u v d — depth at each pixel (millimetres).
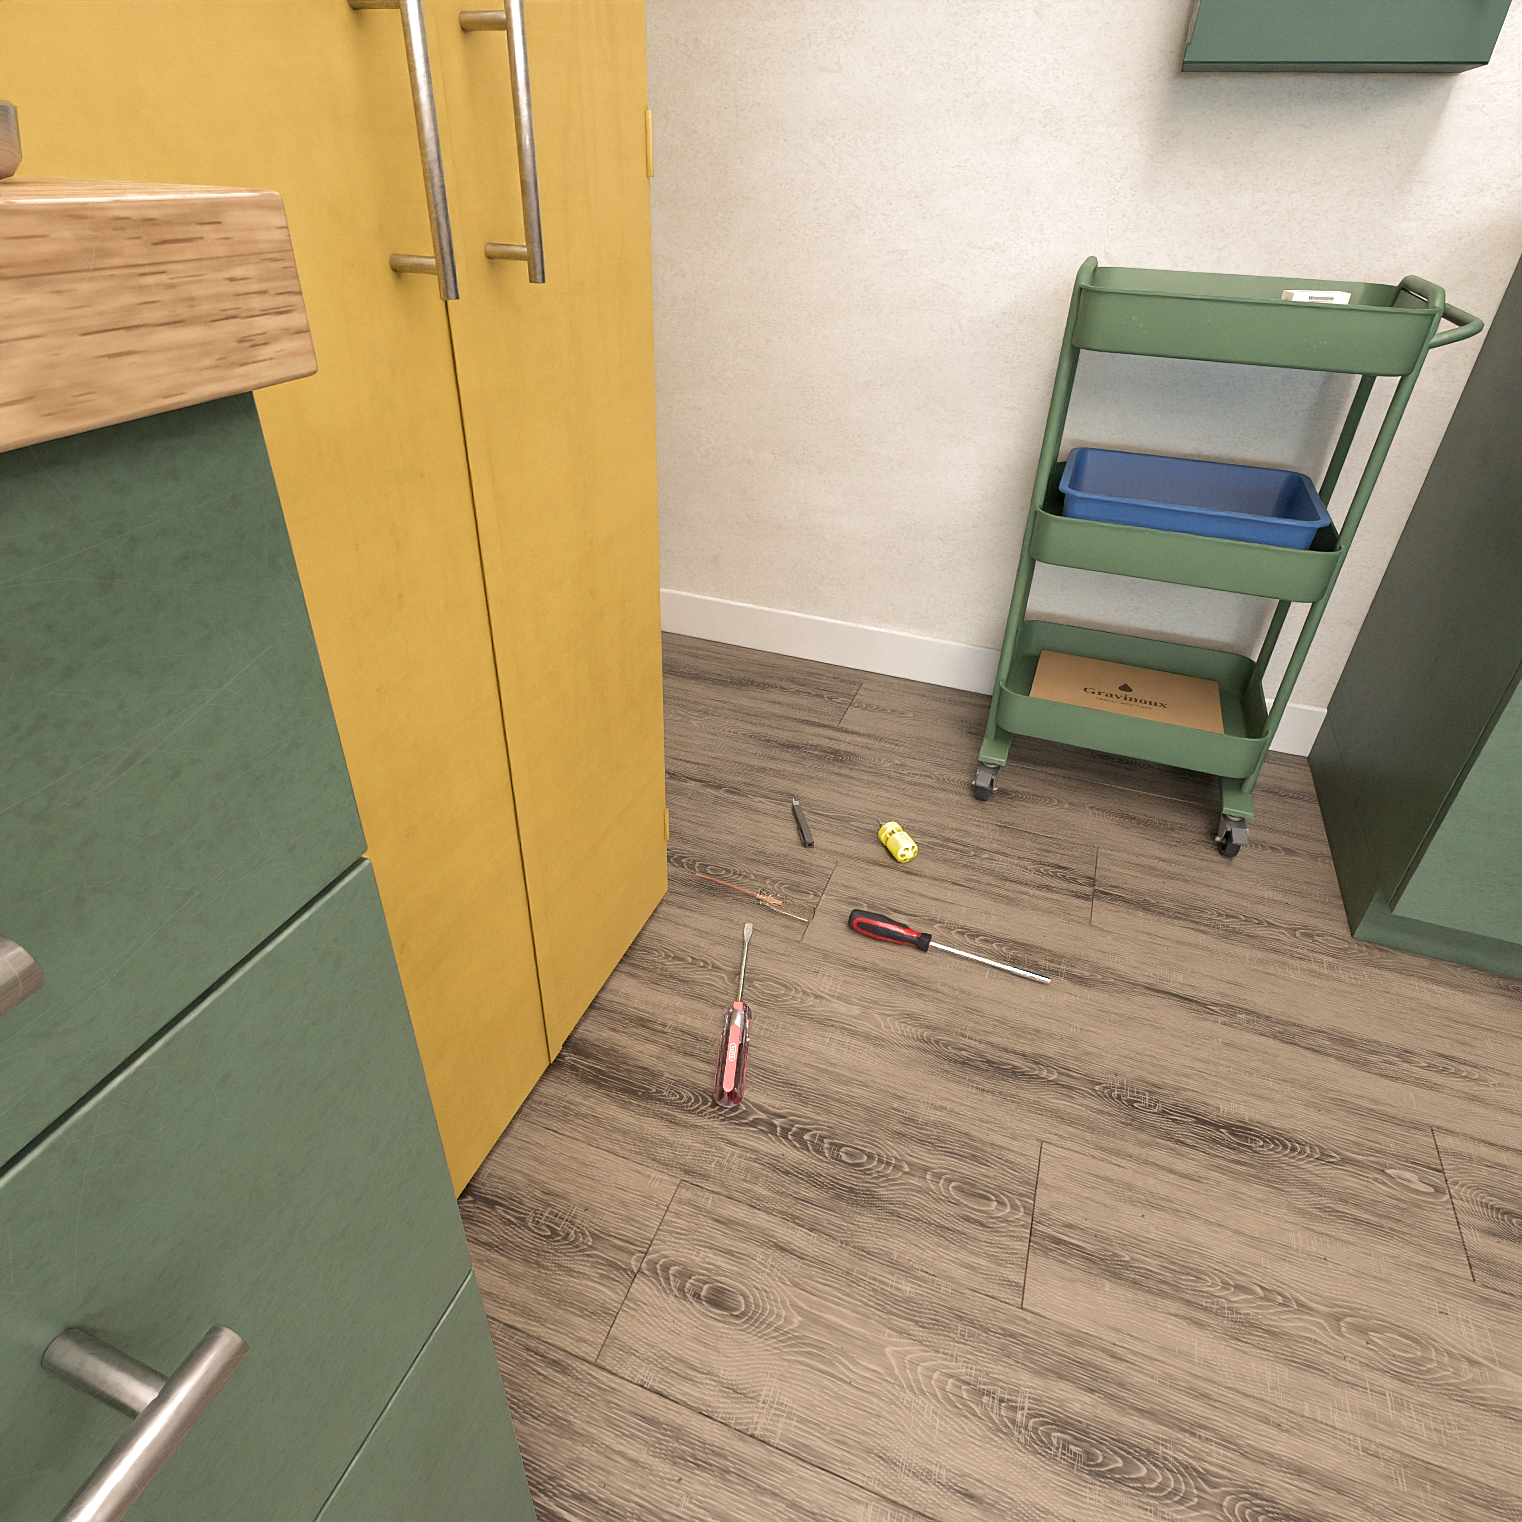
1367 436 1431
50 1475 240
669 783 1578
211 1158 269
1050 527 1317
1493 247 1271
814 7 1407
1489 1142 1035
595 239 776
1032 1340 848
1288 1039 1149
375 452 592
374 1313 372
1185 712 1511
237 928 260
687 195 1607
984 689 1863
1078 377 1532
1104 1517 739
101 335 170
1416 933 1266
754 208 1579
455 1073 858
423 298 602
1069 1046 1131
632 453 921
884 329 1602
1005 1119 1043
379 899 317
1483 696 1081
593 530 881
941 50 1378
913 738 1721
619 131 775
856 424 1701
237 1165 280
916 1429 786
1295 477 1408
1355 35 1119
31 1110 213
